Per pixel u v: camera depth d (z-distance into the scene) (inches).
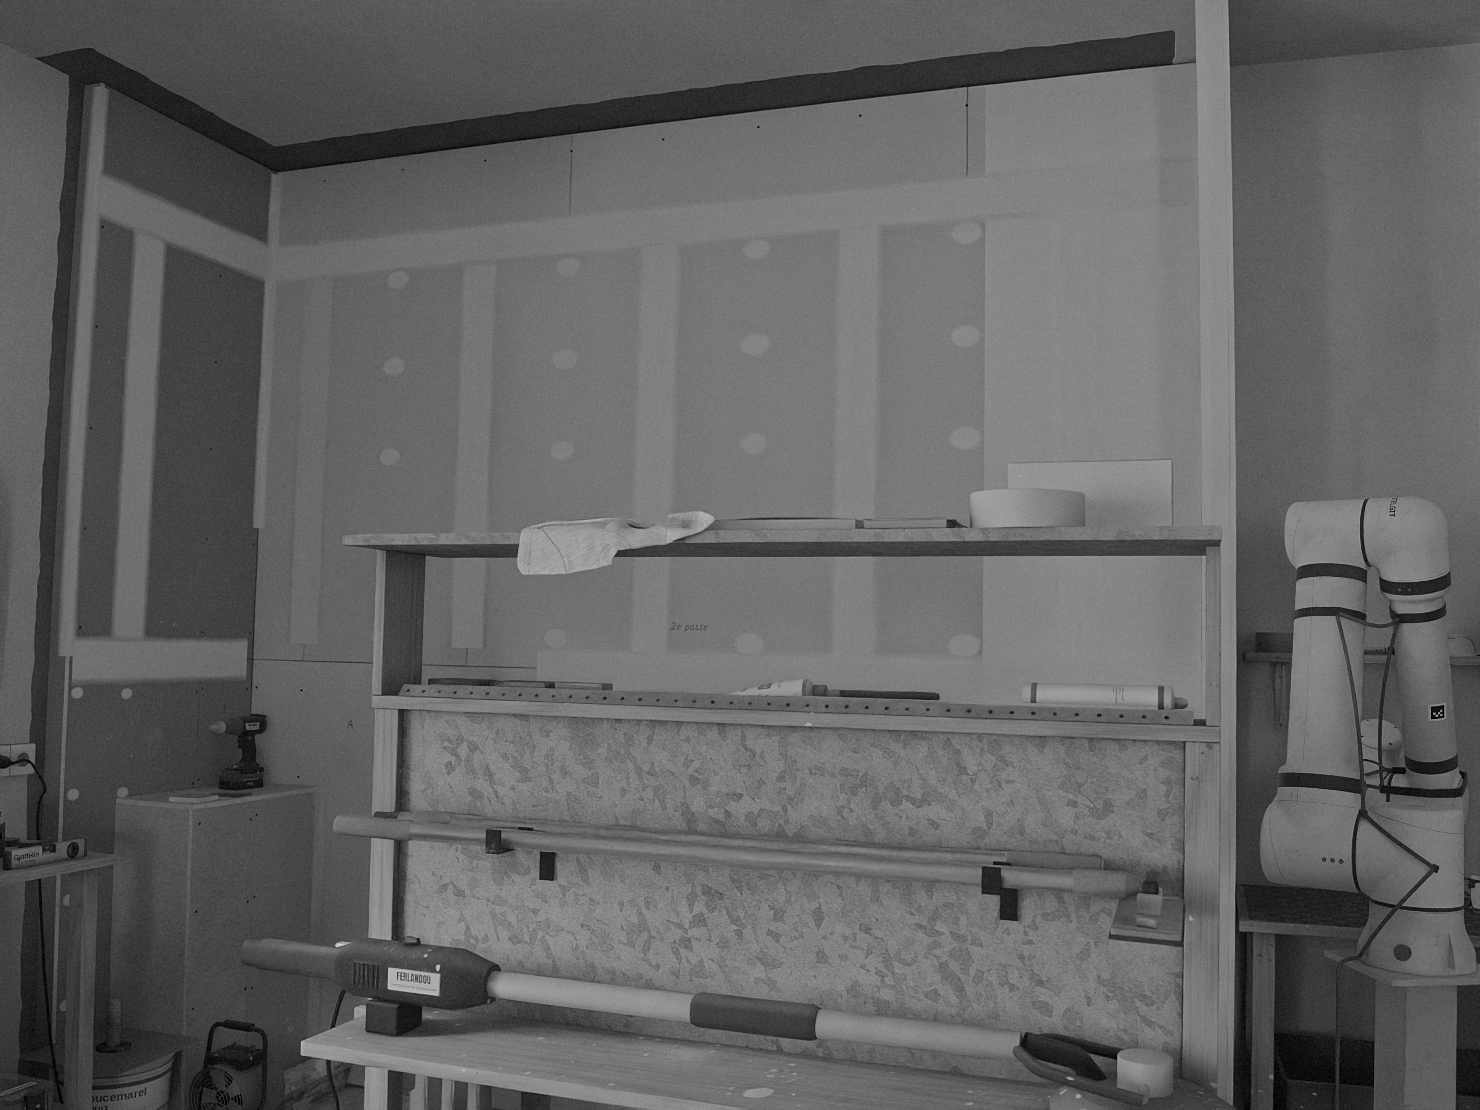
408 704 84.50
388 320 162.96
